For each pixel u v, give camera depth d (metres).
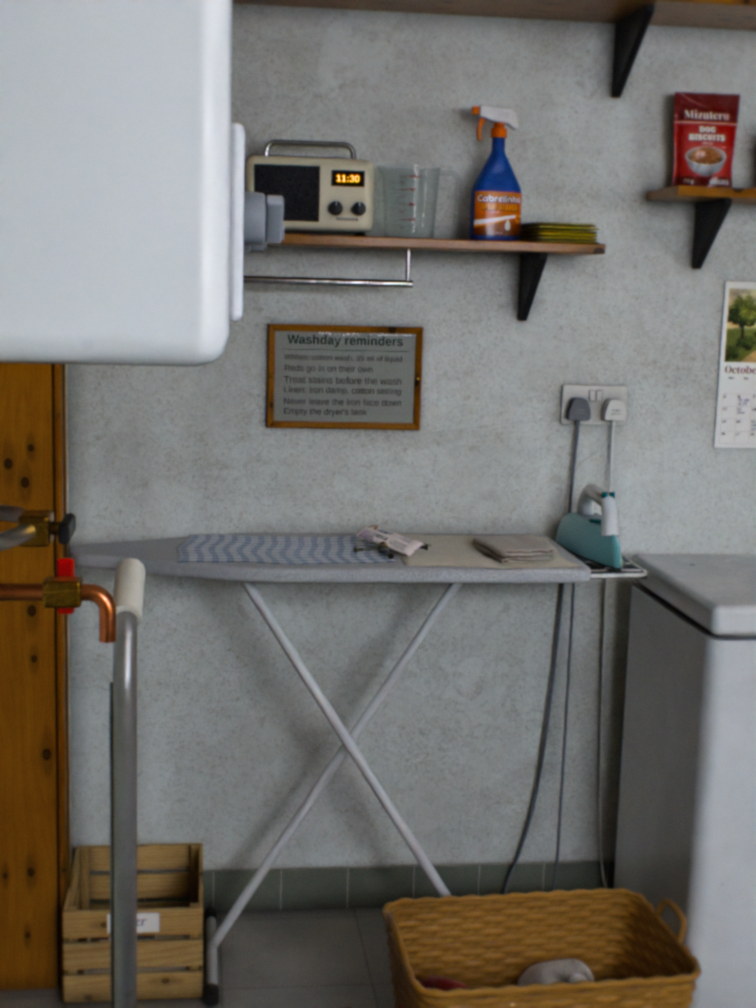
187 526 2.963
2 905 2.718
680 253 2.993
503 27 2.867
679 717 2.674
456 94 2.878
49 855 2.713
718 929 2.613
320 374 2.937
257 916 3.100
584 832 3.195
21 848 2.703
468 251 2.858
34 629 2.634
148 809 3.059
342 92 2.850
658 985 2.381
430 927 2.666
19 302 0.737
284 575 2.583
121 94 0.725
